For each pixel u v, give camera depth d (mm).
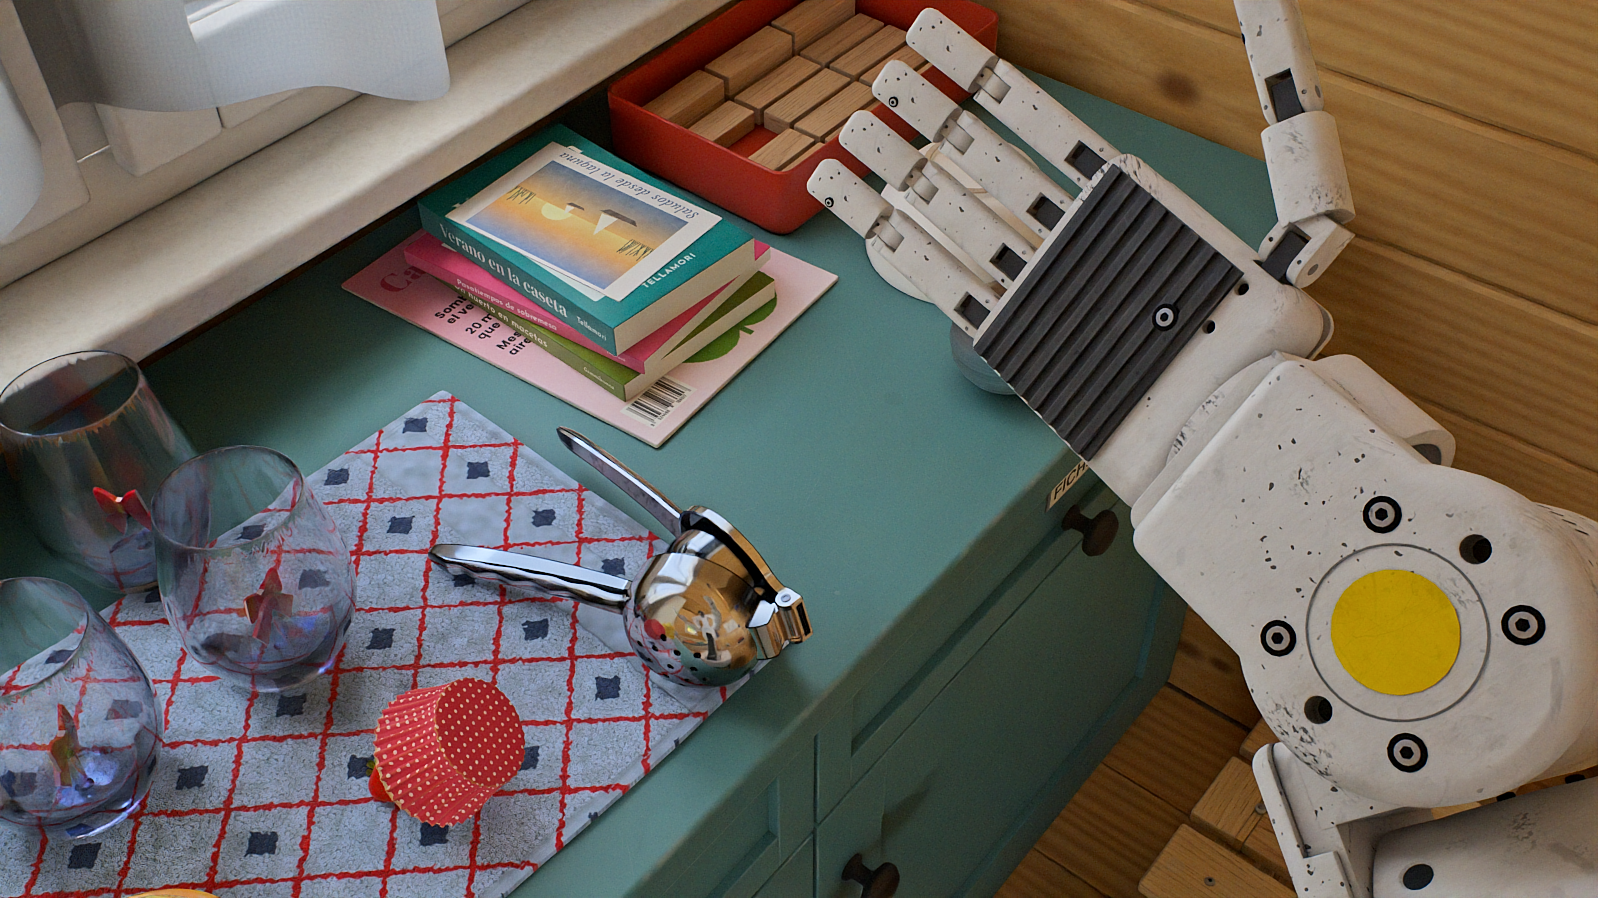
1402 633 398
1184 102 1261
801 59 1280
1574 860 393
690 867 875
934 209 551
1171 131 1239
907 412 1027
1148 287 493
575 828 813
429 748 771
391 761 778
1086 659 1354
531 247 1055
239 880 796
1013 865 1439
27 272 952
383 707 865
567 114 1262
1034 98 531
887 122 1187
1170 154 1219
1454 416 1270
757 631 827
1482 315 1204
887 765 1055
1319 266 480
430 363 1062
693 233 1064
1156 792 1581
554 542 946
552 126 1251
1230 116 1242
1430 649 393
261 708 866
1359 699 403
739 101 1243
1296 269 475
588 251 1052
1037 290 519
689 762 844
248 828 815
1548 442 1230
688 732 854
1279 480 420
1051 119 528
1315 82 484
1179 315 486
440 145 1053
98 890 793
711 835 836
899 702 1026
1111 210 503
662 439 1006
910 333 1080
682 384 1041
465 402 1036
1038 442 1007
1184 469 445
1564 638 376
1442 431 451
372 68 928
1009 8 1318
